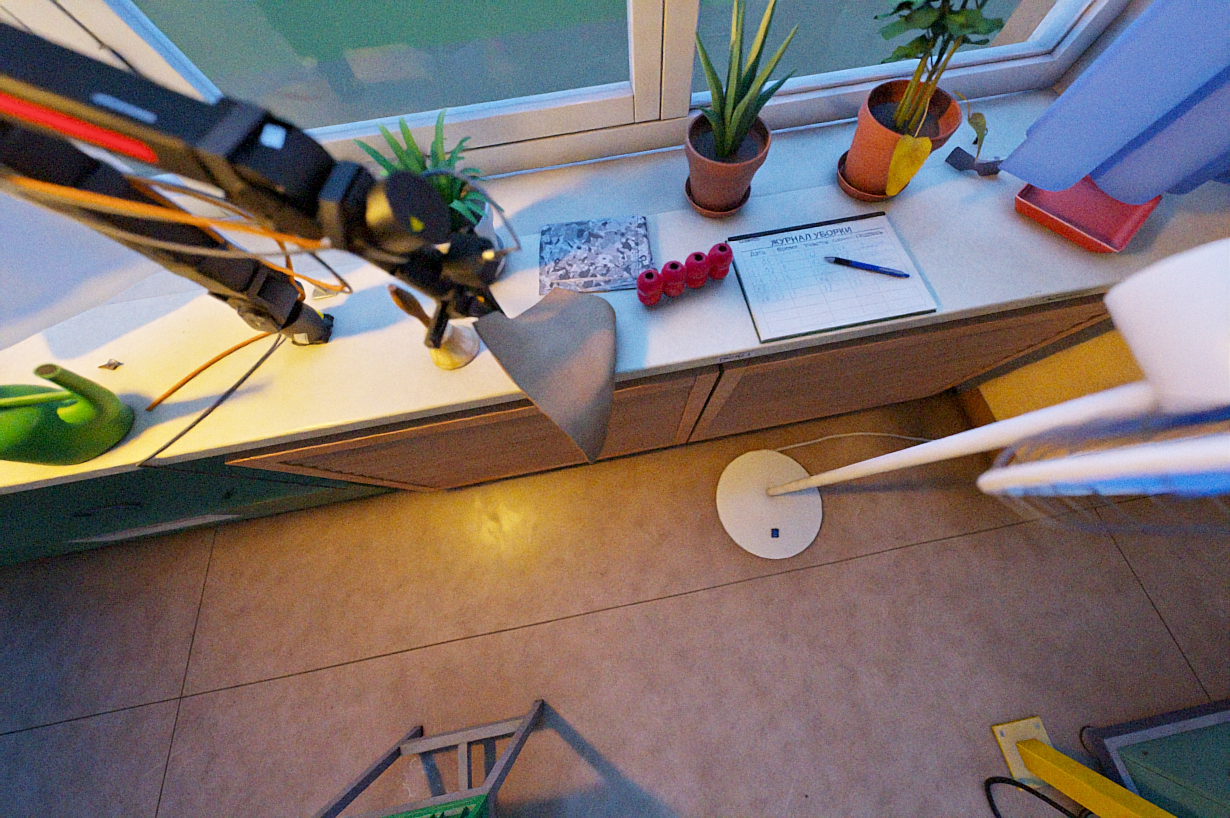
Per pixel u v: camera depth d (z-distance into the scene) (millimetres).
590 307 577
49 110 249
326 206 306
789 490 1025
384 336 607
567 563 1187
